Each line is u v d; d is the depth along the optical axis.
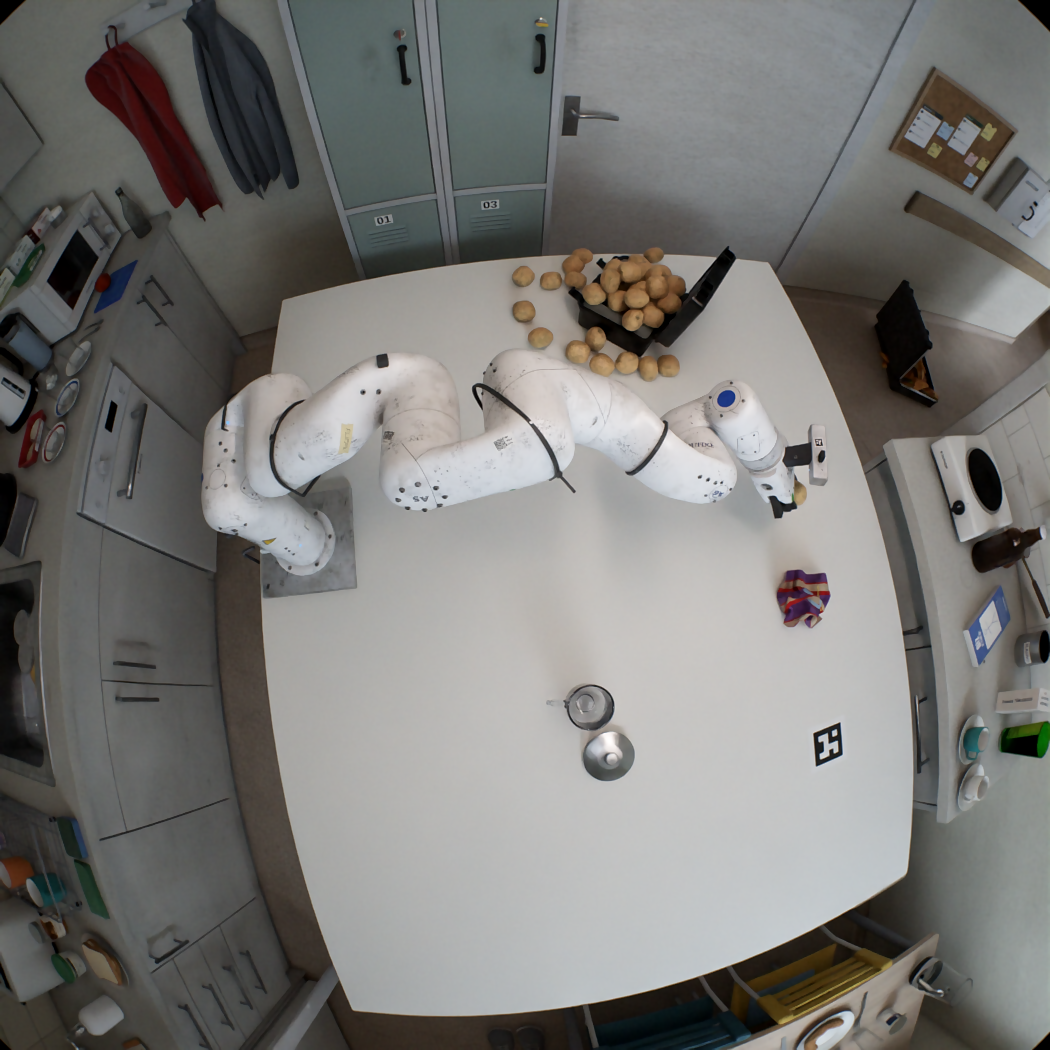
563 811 0.741
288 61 0.720
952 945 0.631
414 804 0.739
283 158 0.967
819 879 0.679
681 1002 1.130
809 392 0.978
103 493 0.932
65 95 0.412
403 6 0.452
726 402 0.567
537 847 0.721
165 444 1.259
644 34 0.700
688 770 0.760
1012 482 0.764
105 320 0.912
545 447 0.441
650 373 0.928
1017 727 0.602
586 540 0.872
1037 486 0.670
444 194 0.984
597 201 1.337
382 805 0.736
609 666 0.812
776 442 0.610
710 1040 0.611
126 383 1.027
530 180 0.975
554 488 0.897
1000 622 0.709
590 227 1.454
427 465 0.445
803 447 0.633
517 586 0.847
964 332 2.173
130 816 0.764
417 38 0.539
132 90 0.500
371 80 0.619
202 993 0.625
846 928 1.228
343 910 0.667
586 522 0.881
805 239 1.527
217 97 0.666
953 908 0.715
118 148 0.713
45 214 0.702
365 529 0.870
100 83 0.418
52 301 0.755
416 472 0.449
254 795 1.416
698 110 0.951
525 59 0.627
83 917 0.476
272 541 0.675
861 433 1.865
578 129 1.045
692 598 0.845
